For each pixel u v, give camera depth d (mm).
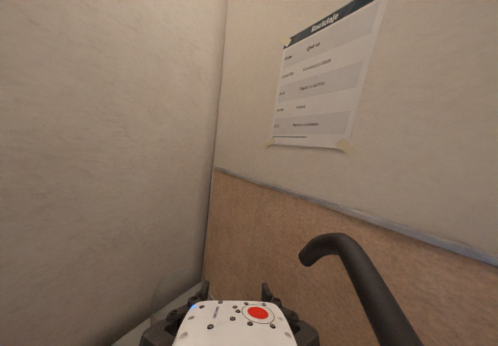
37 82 218
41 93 221
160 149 342
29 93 215
